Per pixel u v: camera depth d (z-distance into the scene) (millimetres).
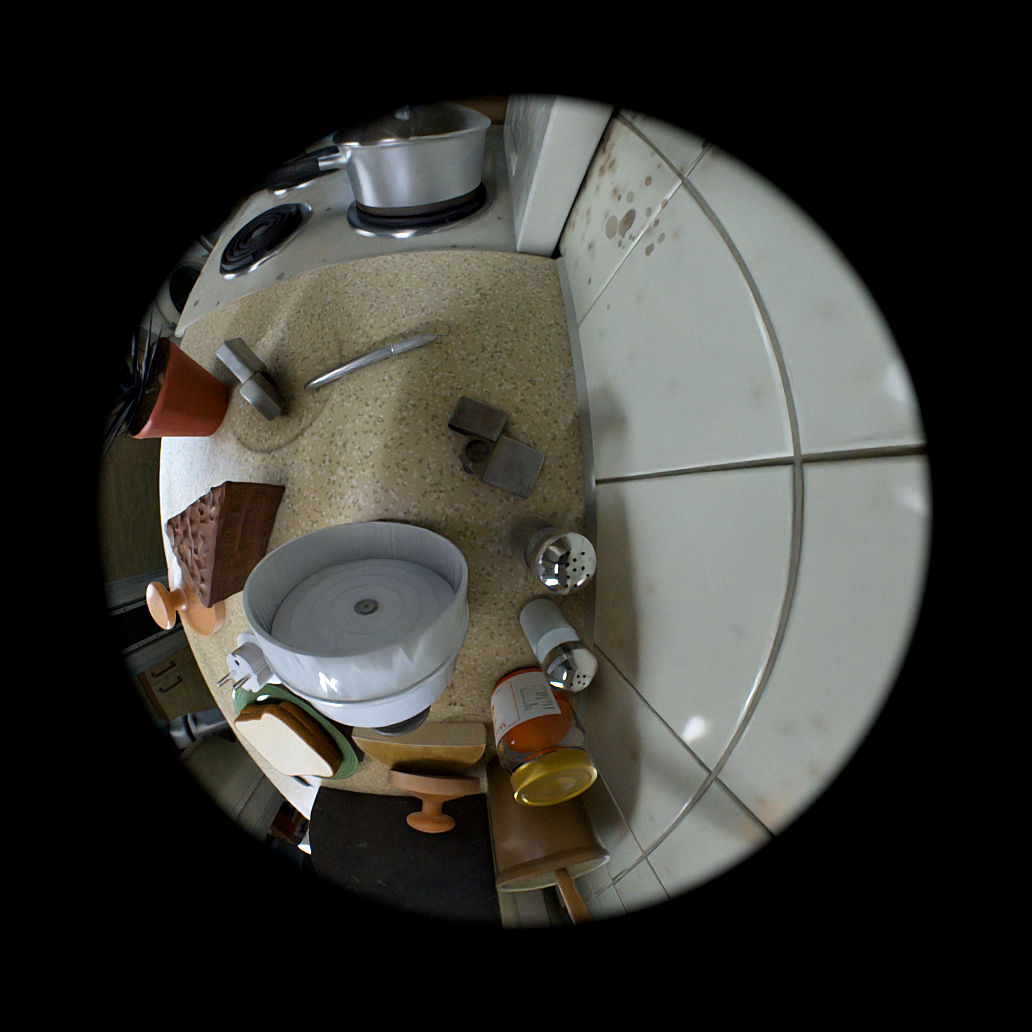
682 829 53
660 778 87
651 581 127
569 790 100
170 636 211
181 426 88
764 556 60
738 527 72
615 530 166
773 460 56
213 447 131
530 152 84
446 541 145
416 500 175
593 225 115
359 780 170
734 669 65
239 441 139
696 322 73
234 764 403
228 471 138
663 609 115
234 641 141
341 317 151
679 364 90
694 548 96
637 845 76
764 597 58
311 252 140
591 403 184
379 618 109
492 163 164
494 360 179
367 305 154
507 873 67
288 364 144
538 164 82
